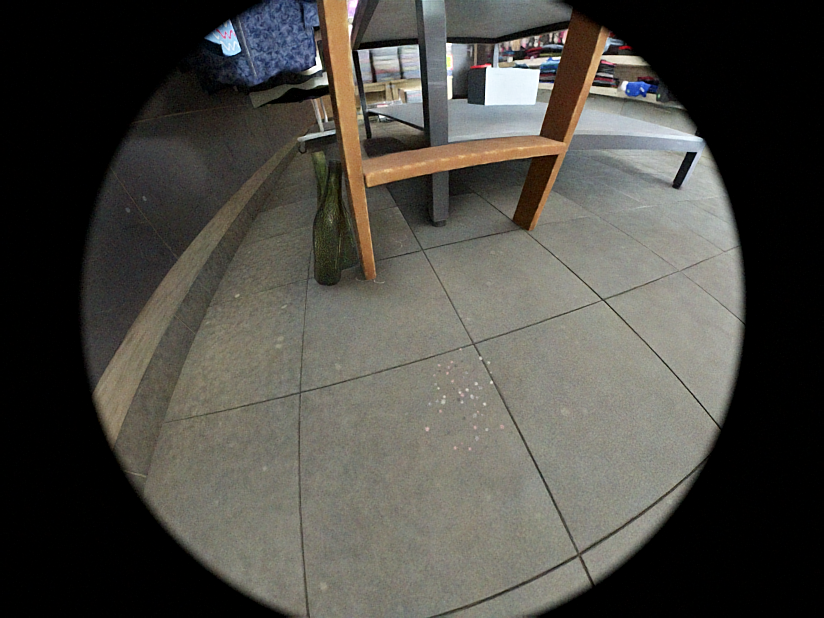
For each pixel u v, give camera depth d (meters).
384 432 0.303
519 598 0.167
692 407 0.259
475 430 0.294
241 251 0.704
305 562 0.203
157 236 0.396
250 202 0.868
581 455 0.253
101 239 0.271
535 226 0.631
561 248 0.550
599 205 0.707
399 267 0.551
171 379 0.366
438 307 0.452
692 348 0.321
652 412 0.269
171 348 0.384
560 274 0.485
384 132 2.105
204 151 0.592
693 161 0.705
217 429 0.314
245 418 0.327
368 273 0.509
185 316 0.441
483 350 0.377
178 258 0.450
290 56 0.423
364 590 0.184
